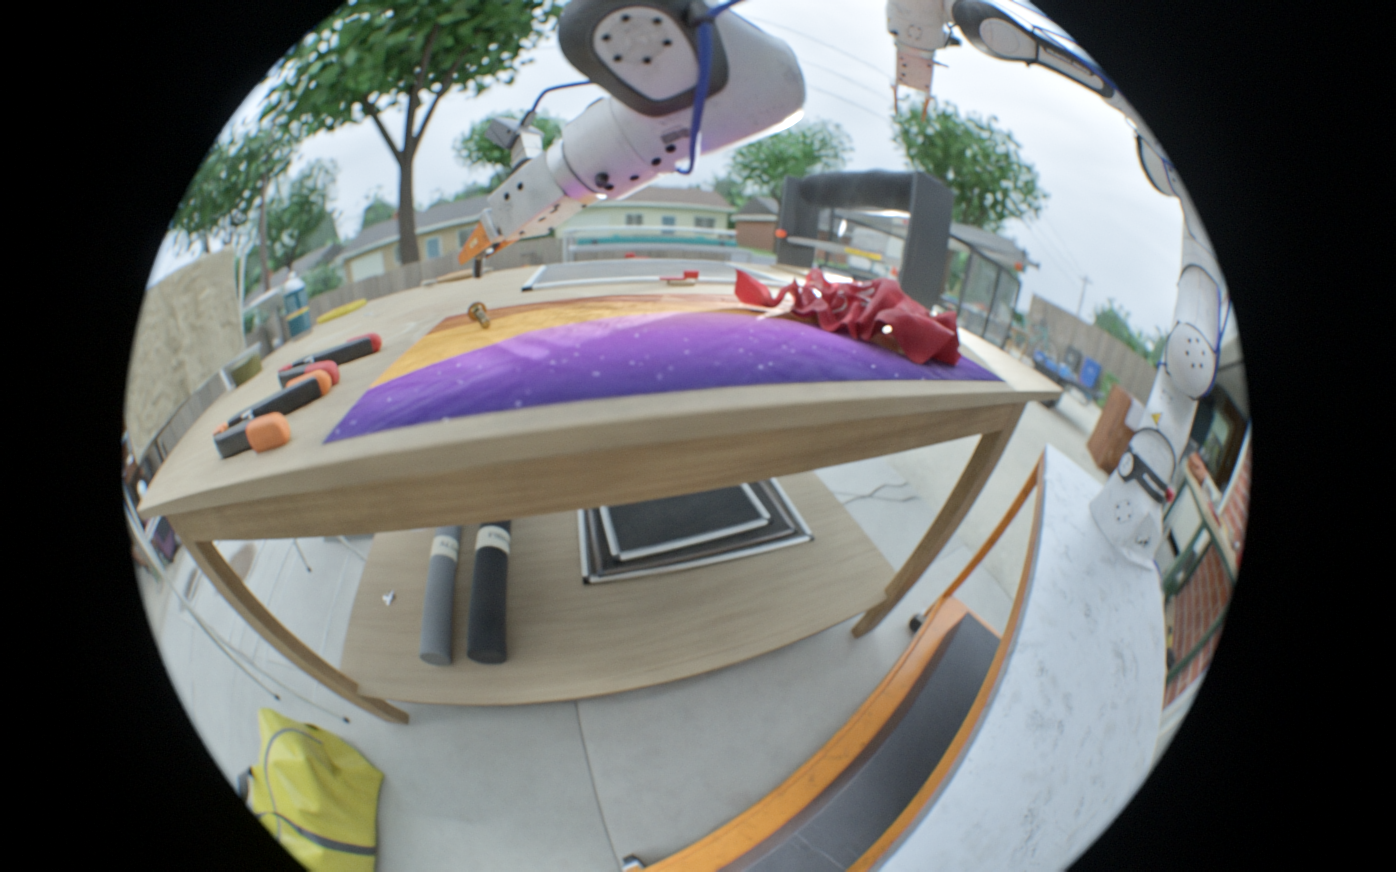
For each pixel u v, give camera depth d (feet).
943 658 1.695
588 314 1.088
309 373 0.559
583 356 0.761
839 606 2.422
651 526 2.952
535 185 0.704
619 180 0.681
